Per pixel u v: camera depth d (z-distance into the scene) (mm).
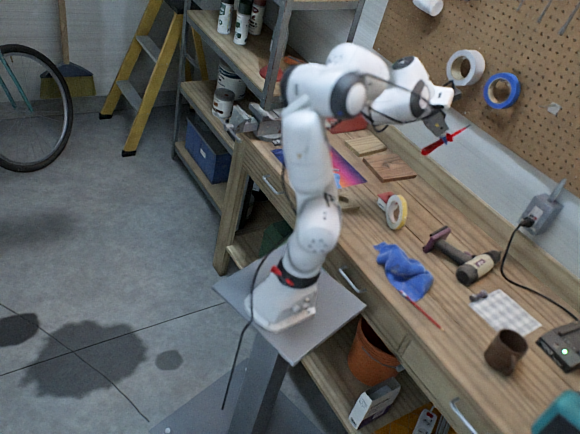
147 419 2162
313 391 2407
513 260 1935
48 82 3248
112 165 3307
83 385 2215
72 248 2744
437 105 1615
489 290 1788
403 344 1695
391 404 2106
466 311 1692
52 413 2111
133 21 3437
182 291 2677
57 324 2401
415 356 1657
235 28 2688
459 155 2077
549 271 1846
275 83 2364
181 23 3090
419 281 1695
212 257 2894
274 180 2145
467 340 1602
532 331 1687
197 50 3267
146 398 2225
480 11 1865
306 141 1238
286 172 2058
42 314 2425
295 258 1476
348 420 2091
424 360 1628
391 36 2215
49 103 3502
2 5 3029
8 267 2581
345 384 2208
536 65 1740
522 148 1831
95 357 2317
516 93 1758
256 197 3114
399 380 2280
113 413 2154
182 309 2594
